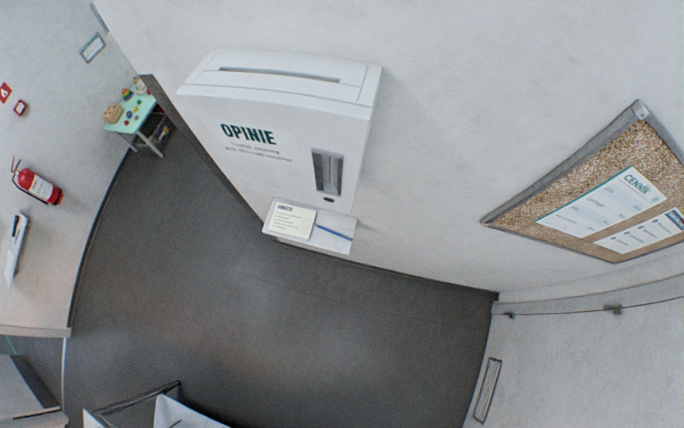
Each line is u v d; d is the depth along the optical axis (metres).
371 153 0.480
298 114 0.271
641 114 0.141
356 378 1.433
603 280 0.685
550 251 0.660
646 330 0.361
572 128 0.247
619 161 0.229
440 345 1.505
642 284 0.453
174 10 0.231
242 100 0.266
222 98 0.268
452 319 1.568
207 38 0.283
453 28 0.205
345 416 1.332
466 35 0.207
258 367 1.442
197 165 1.959
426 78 0.283
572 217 0.421
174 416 1.069
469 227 0.674
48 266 1.160
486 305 1.595
